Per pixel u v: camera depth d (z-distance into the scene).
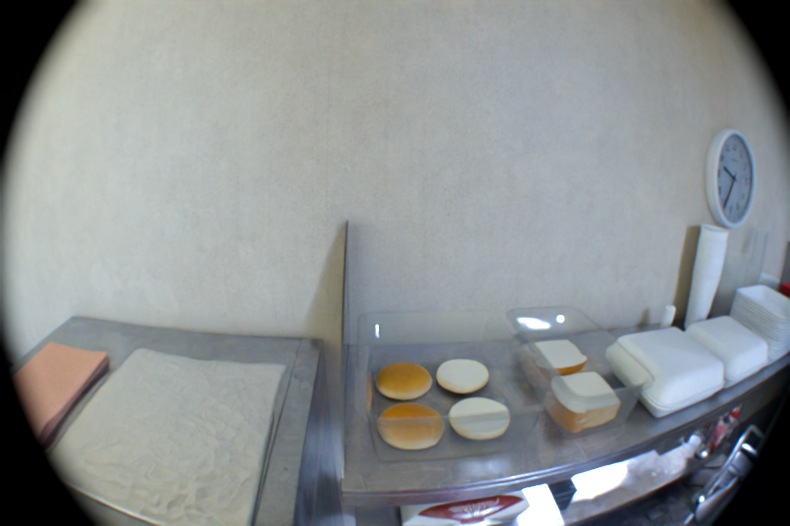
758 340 0.524
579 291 0.812
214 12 0.576
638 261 0.810
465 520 0.666
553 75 0.676
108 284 0.702
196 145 0.651
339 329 0.780
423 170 0.709
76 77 0.551
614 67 0.677
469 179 0.722
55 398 0.371
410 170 0.707
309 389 0.587
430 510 0.670
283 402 0.545
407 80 0.660
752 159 0.727
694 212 0.793
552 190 0.742
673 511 0.902
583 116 0.704
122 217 0.667
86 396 0.431
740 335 0.564
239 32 0.598
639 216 0.778
